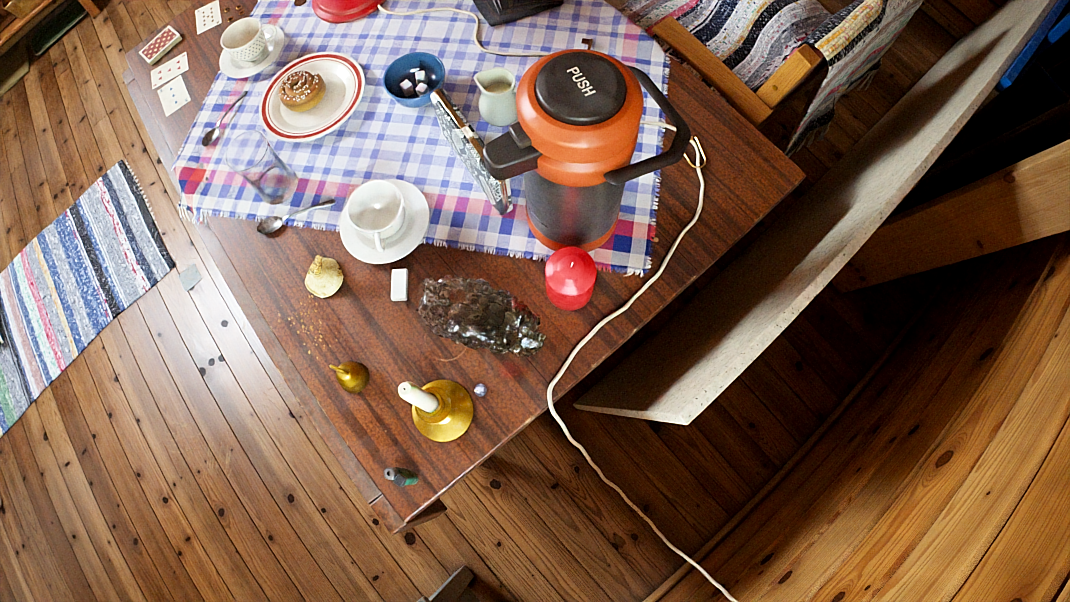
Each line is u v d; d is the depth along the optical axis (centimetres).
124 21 202.7
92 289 158.8
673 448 139.1
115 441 142.8
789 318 65.1
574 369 72.1
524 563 131.1
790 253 94.8
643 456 138.7
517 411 70.6
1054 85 92.8
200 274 159.3
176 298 157.0
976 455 66.3
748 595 89.7
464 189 81.0
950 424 81.0
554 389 71.3
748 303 86.2
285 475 139.4
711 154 81.8
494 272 76.7
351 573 130.9
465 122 73.2
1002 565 44.3
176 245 163.1
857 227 70.8
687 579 121.5
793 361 145.0
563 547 132.1
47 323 155.5
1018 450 57.5
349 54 90.8
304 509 136.4
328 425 74.0
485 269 76.9
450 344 73.7
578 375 71.8
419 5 94.1
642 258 76.6
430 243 78.4
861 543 74.2
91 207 169.5
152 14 202.2
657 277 75.3
